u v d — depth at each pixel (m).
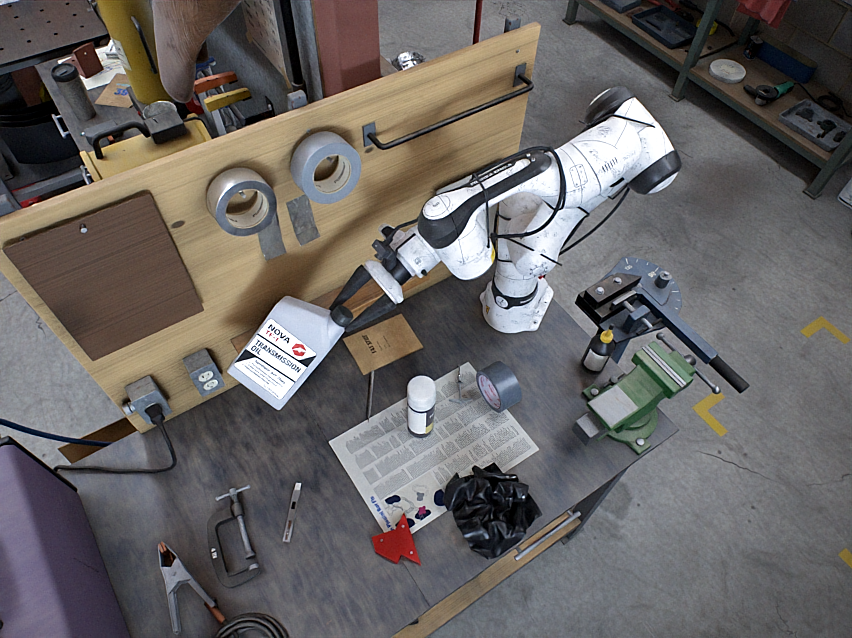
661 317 1.714
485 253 1.123
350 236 1.407
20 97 2.944
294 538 1.361
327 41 1.169
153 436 1.488
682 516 2.325
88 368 1.237
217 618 1.249
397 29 4.140
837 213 3.260
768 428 2.541
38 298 1.055
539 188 1.073
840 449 2.496
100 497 1.402
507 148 1.507
